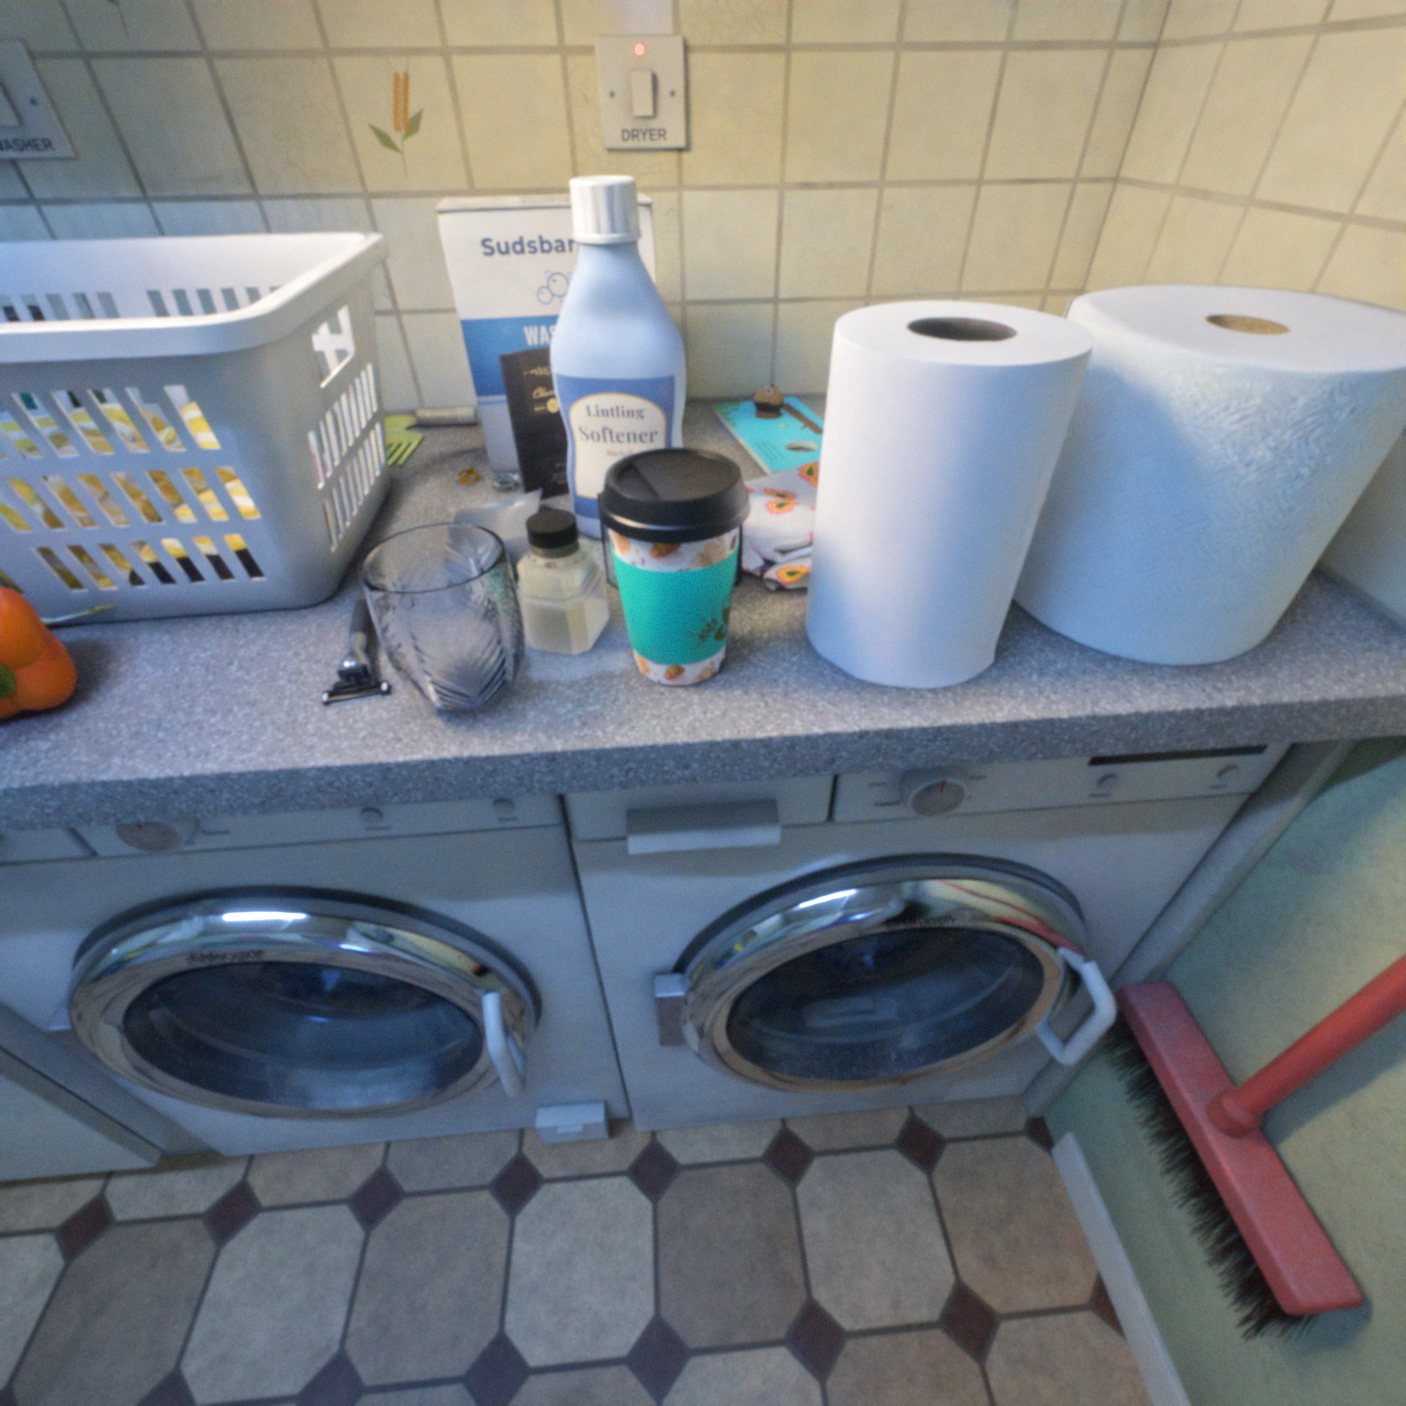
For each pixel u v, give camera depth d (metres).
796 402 0.863
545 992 0.782
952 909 0.617
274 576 0.510
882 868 0.630
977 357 0.338
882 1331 0.887
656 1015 0.736
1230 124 0.625
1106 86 0.723
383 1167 1.028
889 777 0.555
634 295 0.493
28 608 0.437
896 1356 0.869
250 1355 0.876
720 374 0.877
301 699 0.456
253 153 0.702
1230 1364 0.718
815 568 0.463
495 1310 0.906
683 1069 0.903
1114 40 0.701
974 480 0.364
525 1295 0.917
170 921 0.600
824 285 0.821
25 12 0.626
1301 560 0.431
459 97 0.688
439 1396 0.846
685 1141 1.050
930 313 0.405
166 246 0.593
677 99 0.696
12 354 0.366
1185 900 0.712
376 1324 0.897
